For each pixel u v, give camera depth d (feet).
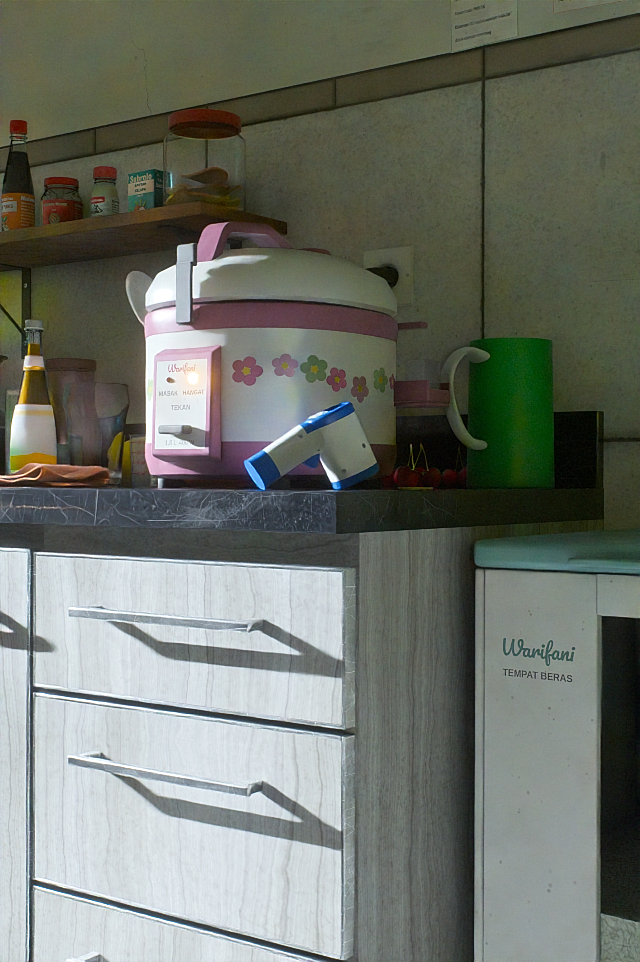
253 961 4.441
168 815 4.663
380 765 4.369
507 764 4.514
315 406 4.897
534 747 4.456
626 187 5.696
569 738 4.382
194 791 4.593
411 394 5.253
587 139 5.801
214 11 7.038
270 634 4.401
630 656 5.560
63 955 4.967
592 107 5.788
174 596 4.648
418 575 4.552
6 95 7.986
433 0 6.255
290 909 4.351
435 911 4.649
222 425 4.878
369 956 4.321
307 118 6.683
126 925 4.779
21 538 5.194
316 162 6.650
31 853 5.090
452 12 6.192
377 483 5.392
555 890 4.410
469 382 5.577
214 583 4.542
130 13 7.393
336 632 4.246
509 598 4.511
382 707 4.377
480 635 4.575
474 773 4.864
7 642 5.150
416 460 5.682
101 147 7.522
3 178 8.001
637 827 5.432
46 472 5.297
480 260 6.108
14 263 7.673
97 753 4.837
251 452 4.846
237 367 4.856
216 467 4.898
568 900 4.383
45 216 7.214
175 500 4.556
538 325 5.937
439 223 6.235
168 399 4.945
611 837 5.300
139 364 7.351
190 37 7.135
